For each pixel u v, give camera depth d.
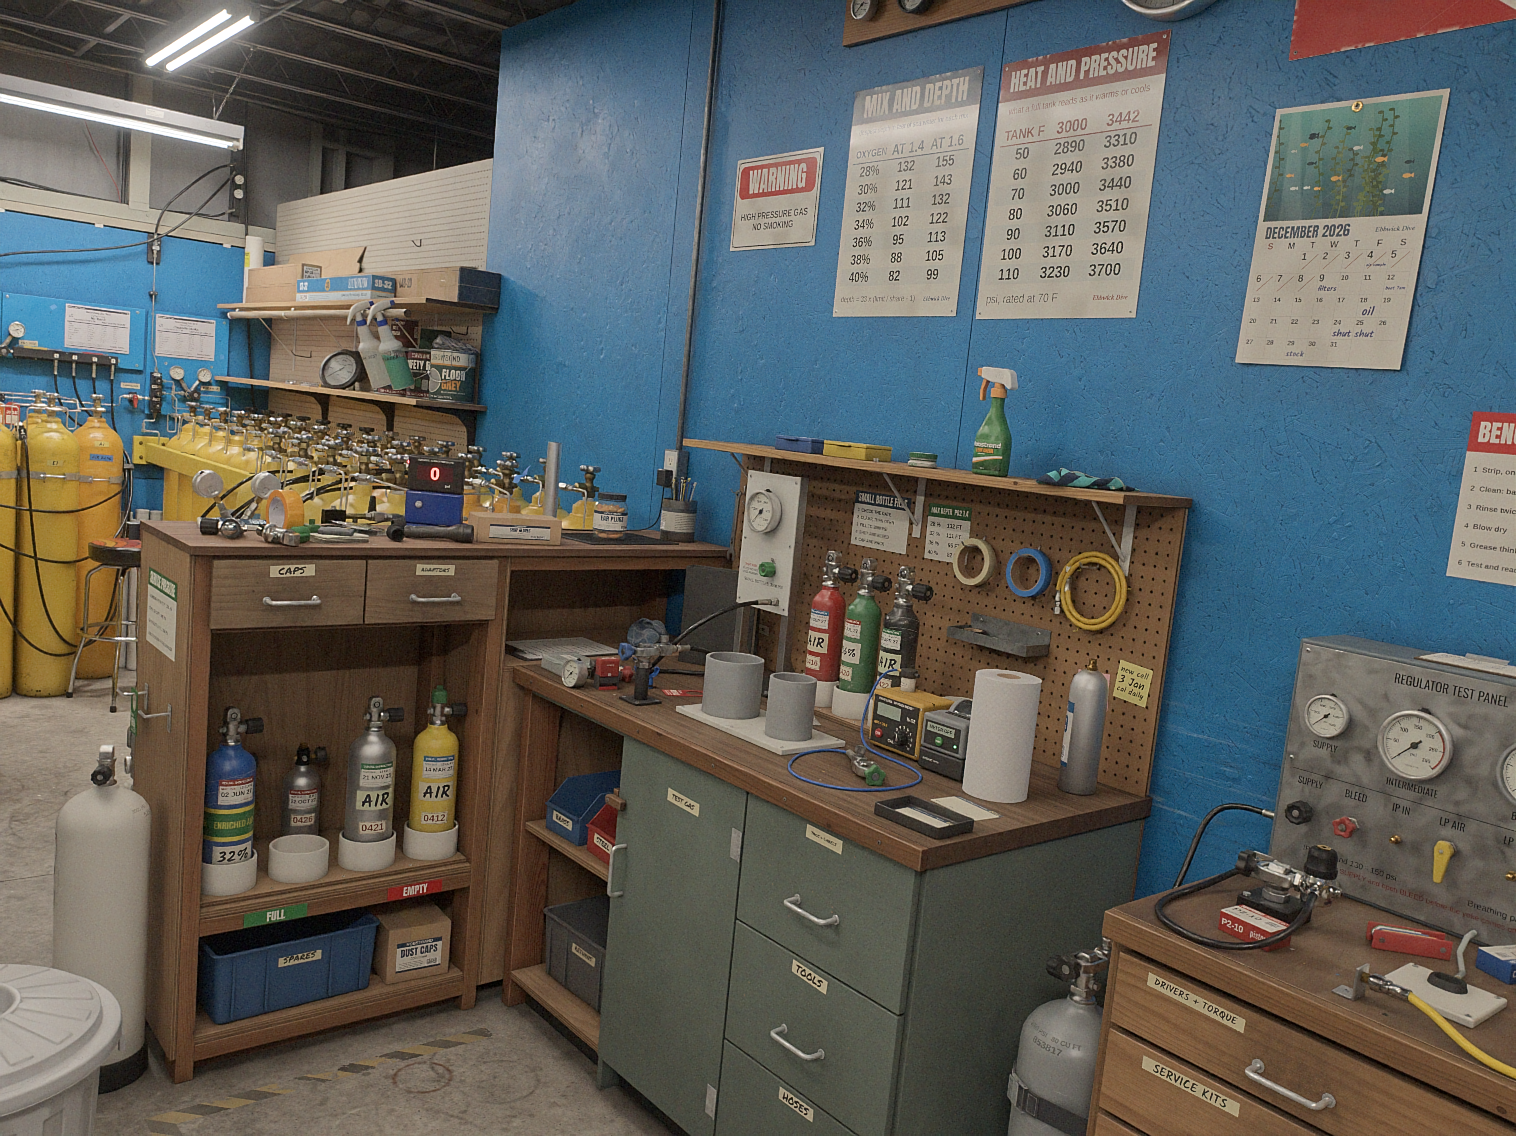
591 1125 2.674
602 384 3.983
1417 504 2.043
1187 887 1.900
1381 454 2.088
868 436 3.041
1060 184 2.591
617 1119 2.706
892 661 2.688
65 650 5.588
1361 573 2.115
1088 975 2.014
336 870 2.919
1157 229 2.417
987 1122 2.253
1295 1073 1.594
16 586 5.695
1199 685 2.352
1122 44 2.473
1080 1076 1.959
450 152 7.111
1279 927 1.722
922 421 2.902
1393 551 2.073
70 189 5.948
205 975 2.774
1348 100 2.128
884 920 2.079
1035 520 2.615
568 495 4.151
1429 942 1.741
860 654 2.778
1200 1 2.308
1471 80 1.976
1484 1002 1.582
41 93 5.017
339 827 3.234
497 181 4.531
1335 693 1.965
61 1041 1.855
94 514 5.826
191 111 6.210
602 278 3.980
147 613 2.785
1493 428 1.952
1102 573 2.487
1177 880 2.167
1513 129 1.930
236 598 2.578
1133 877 2.447
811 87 3.197
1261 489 2.253
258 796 3.083
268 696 3.060
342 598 2.725
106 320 5.961
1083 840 2.310
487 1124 2.641
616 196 3.914
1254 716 2.266
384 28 5.773
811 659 2.886
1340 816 1.960
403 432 5.187
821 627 2.866
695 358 3.593
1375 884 1.919
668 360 3.698
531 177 4.335
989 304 2.740
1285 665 2.220
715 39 3.480
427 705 3.258
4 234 5.658
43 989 1.978
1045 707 2.597
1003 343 2.714
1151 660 2.401
